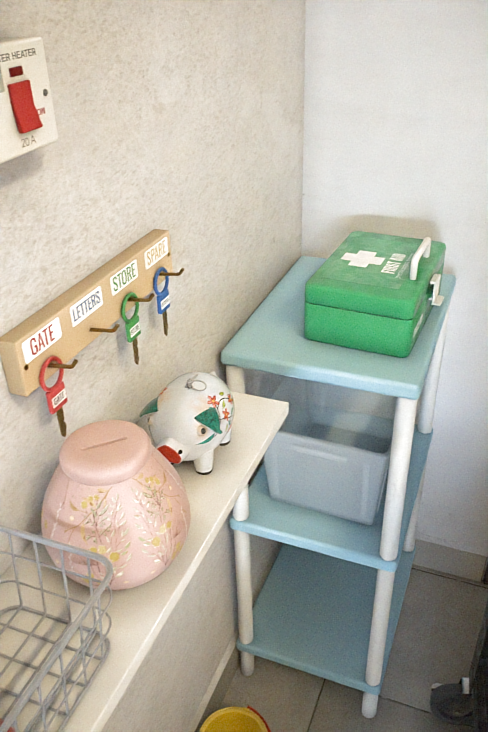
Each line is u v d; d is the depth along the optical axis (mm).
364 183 1379
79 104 680
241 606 1446
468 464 1627
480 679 1331
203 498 784
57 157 663
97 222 747
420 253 1086
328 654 1482
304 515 1317
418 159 1315
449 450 1627
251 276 1237
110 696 577
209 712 1440
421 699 1511
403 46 1225
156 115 824
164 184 873
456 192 1320
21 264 641
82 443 641
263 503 1349
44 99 575
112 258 785
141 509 623
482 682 1326
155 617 645
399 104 1278
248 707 1378
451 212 1343
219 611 1412
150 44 783
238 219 1130
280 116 1231
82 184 709
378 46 1241
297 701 1516
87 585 649
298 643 1508
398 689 1533
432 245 1208
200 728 1400
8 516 690
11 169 606
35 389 659
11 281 632
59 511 627
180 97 871
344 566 1693
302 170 1411
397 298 1031
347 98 1308
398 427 1063
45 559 711
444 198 1334
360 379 1039
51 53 627
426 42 1208
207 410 782
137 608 654
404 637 1650
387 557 1211
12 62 532
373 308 1051
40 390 704
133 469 617
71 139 678
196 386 799
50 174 657
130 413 896
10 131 544
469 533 1732
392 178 1353
